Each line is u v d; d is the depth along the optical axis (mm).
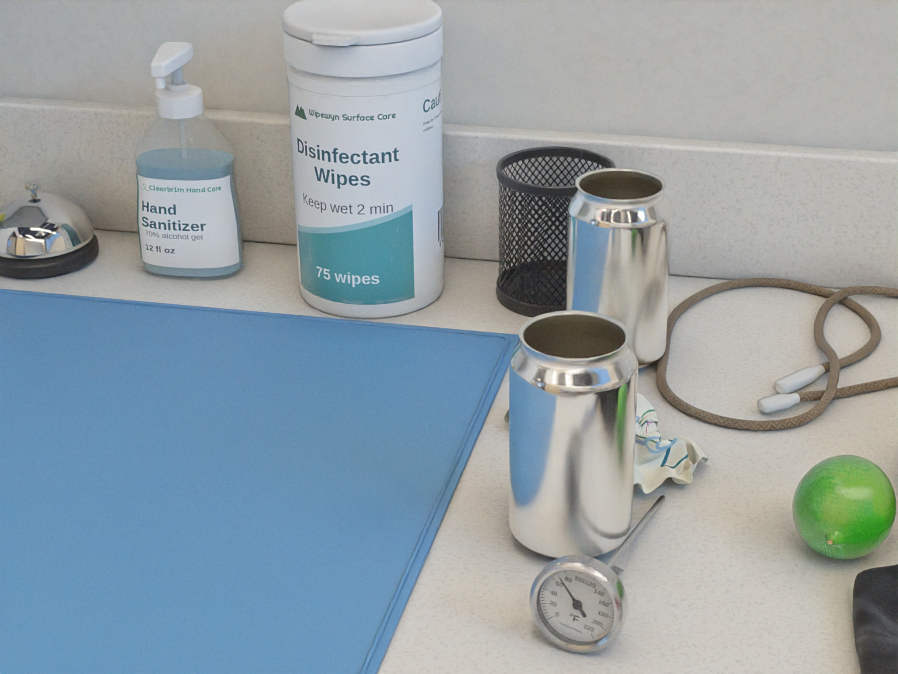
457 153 1193
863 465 852
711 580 850
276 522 900
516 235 1119
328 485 934
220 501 920
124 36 1242
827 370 1049
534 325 852
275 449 972
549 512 846
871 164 1128
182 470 951
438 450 968
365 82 1063
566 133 1181
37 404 1026
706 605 831
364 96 1066
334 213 1106
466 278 1198
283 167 1229
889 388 1037
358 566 861
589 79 1175
